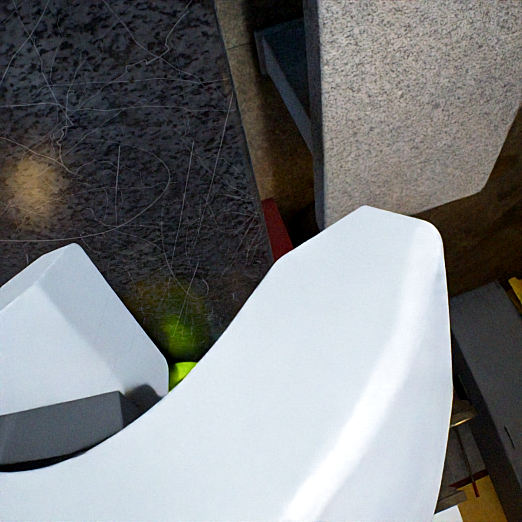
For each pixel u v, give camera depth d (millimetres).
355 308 60
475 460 2912
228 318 285
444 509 996
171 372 302
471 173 781
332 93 525
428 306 62
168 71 121
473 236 2205
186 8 106
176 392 54
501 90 596
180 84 127
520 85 595
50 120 122
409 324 56
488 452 2765
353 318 58
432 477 81
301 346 55
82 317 117
